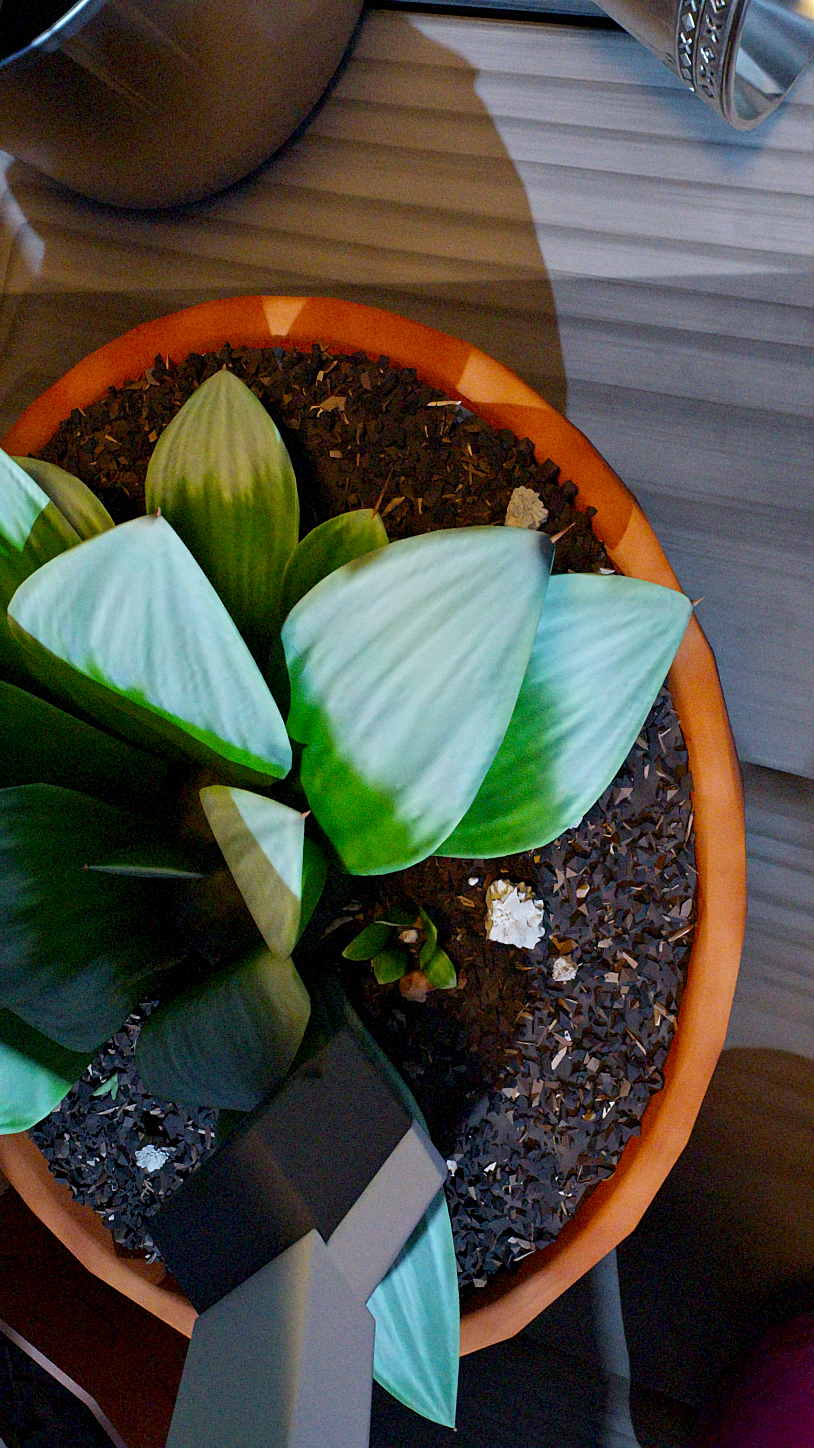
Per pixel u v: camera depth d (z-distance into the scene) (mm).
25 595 84
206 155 202
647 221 196
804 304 189
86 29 160
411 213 209
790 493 193
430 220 208
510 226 203
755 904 201
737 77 182
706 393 195
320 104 212
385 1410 234
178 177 207
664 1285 213
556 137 199
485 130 203
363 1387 80
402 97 207
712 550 198
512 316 205
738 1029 204
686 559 199
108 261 229
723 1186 208
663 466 199
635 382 199
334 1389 78
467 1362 227
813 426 191
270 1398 78
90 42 163
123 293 229
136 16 163
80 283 231
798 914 199
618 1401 219
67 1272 167
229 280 221
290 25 189
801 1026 200
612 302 199
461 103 204
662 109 193
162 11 166
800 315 190
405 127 207
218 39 178
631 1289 215
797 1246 204
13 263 236
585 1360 221
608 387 200
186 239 223
